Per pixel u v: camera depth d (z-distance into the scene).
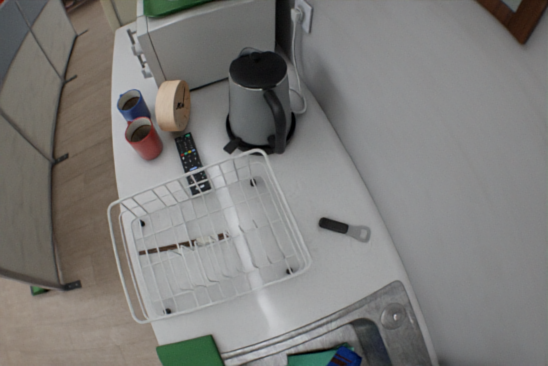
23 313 1.153
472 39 0.222
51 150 1.632
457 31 0.239
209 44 0.652
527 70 0.161
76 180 1.598
